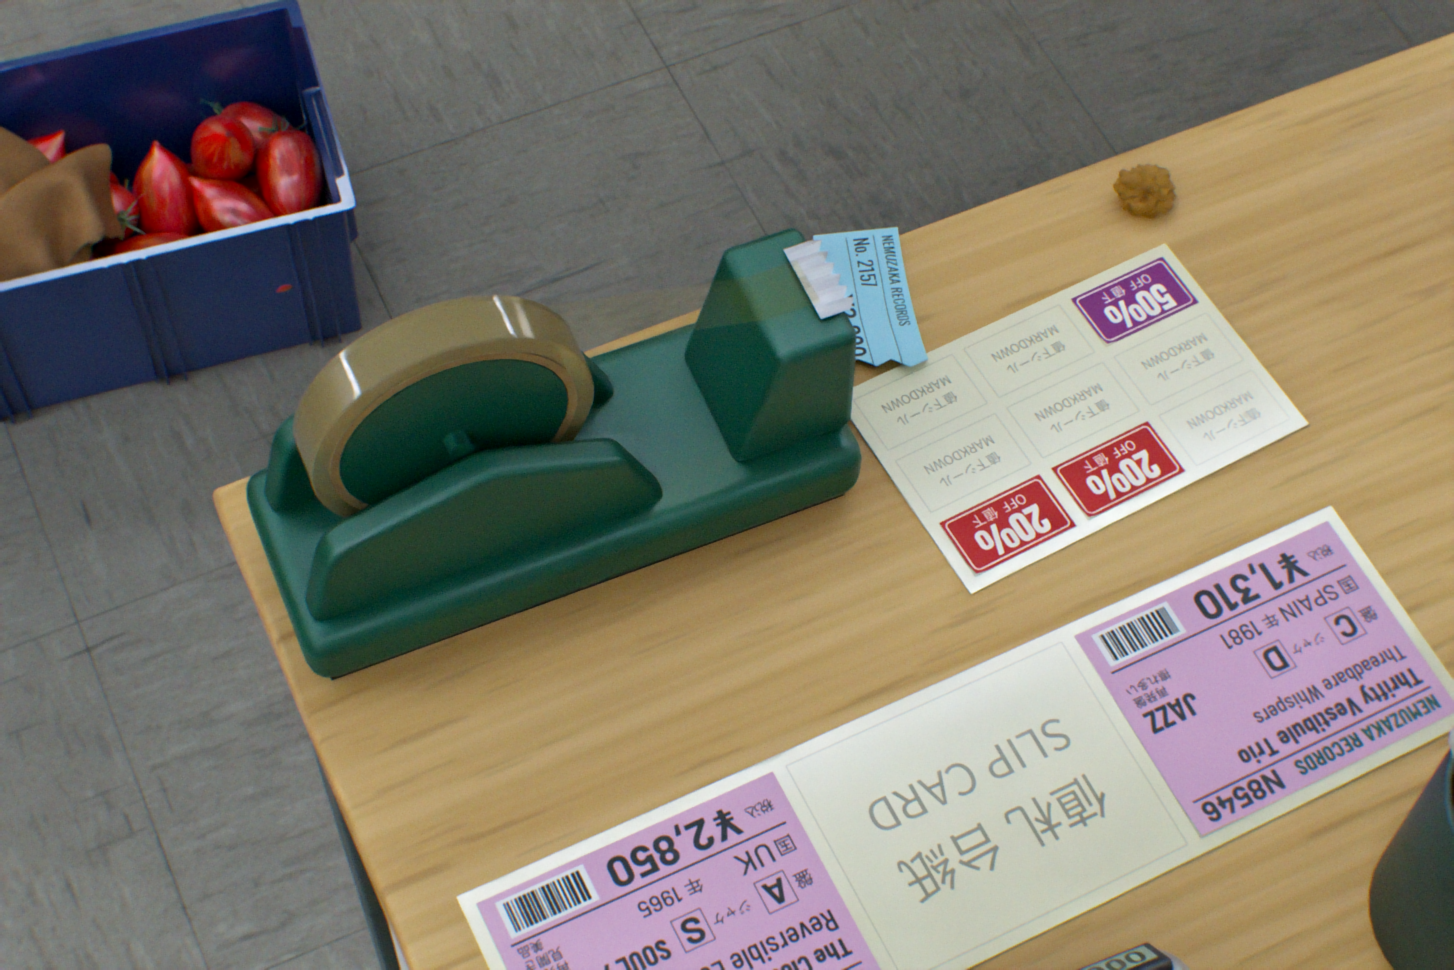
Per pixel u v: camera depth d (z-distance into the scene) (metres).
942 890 0.742
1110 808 0.758
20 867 1.574
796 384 0.759
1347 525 0.819
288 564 0.762
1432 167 0.904
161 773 1.614
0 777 1.608
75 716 1.634
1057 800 0.759
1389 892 0.720
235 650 1.665
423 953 0.726
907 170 1.912
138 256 1.640
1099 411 0.838
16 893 1.565
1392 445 0.837
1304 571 0.806
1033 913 0.739
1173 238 0.881
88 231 1.668
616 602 0.792
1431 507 0.824
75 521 1.715
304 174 1.763
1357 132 0.912
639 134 1.921
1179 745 0.771
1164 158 0.901
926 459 0.825
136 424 1.760
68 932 1.552
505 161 1.902
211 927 1.558
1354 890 0.748
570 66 1.956
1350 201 0.894
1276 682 0.784
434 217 1.870
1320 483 0.827
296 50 1.778
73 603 1.680
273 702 1.645
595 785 0.758
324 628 0.750
